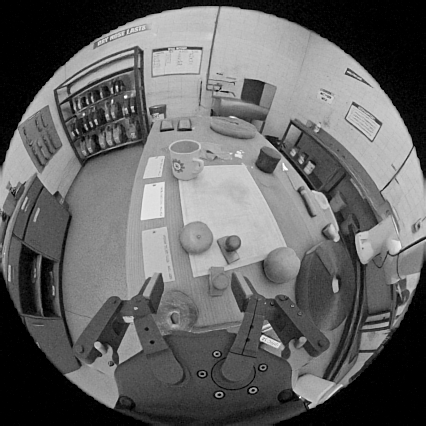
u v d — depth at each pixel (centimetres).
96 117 98.7
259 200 37.3
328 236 32.4
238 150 52.1
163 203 33.4
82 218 106.3
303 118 157.5
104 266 87.6
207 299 23.1
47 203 56.5
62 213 82.6
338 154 99.1
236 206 35.1
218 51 74.8
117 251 97.3
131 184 138.4
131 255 25.5
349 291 19.6
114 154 172.8
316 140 121.0
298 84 116.2
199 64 97.0
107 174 145.5
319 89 84.1
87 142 125.1
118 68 56.8
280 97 159.5
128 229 28.6
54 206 68.3
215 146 51.2
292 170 50.9
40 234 44.2
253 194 38.3
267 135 235.1
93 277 79.5
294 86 127.3
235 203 35.6
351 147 91.0
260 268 27.4
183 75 112.6
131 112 126.3
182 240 24.8
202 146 49.9
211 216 32.6
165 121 64.5
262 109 150.1
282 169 48.6
